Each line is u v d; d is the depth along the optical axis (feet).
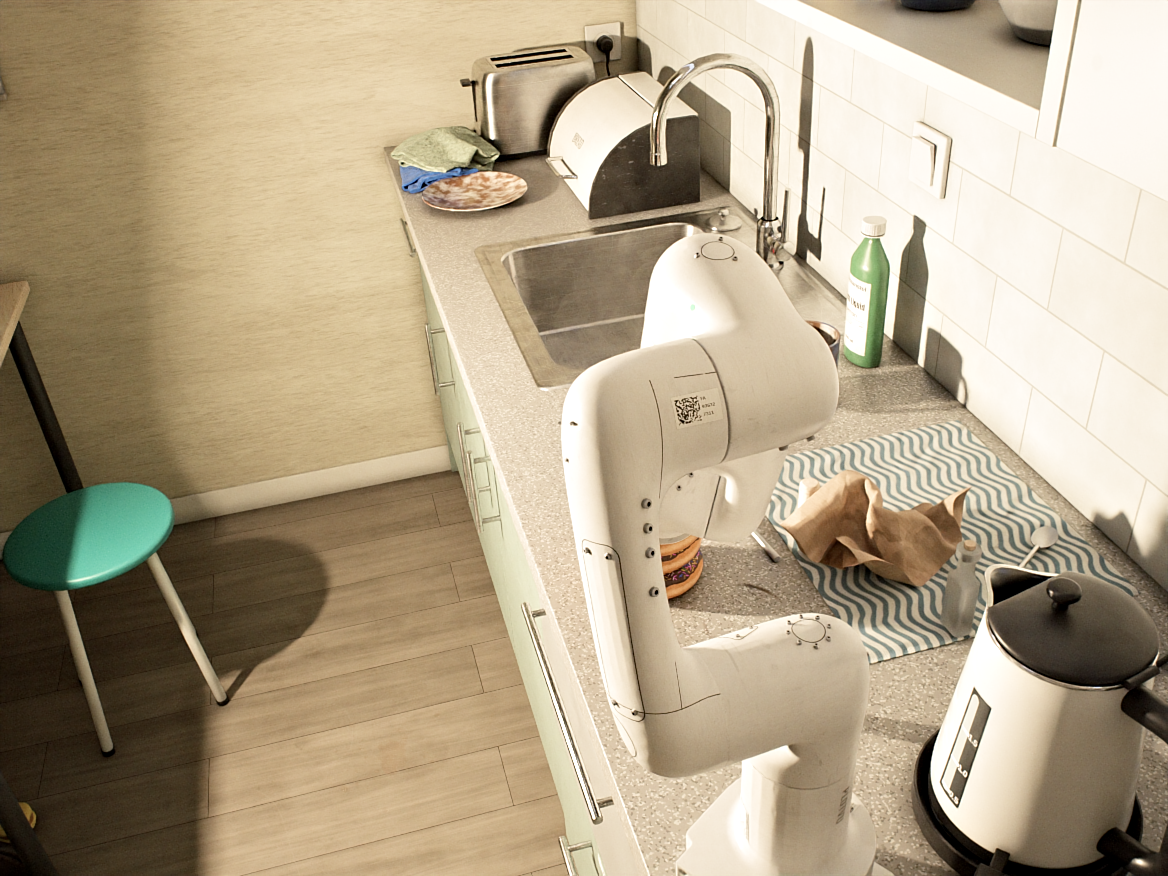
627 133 6.534
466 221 6.789
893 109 4.780
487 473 6.486
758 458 2.600
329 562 8.773
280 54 7.580
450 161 7.353
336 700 7.508
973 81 2.388
